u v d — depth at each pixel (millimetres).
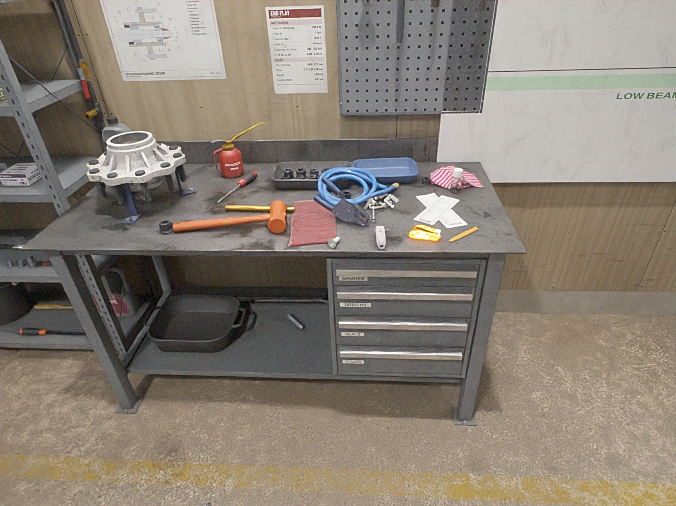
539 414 1819
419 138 1815
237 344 1949
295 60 1675
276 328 2024
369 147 1849
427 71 1661
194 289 2289
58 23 1669
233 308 2106
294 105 1804
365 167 1816
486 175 1730
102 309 1940
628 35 1551
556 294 2251
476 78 1663
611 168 1822
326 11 1607
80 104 1861
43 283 2440
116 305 2191
